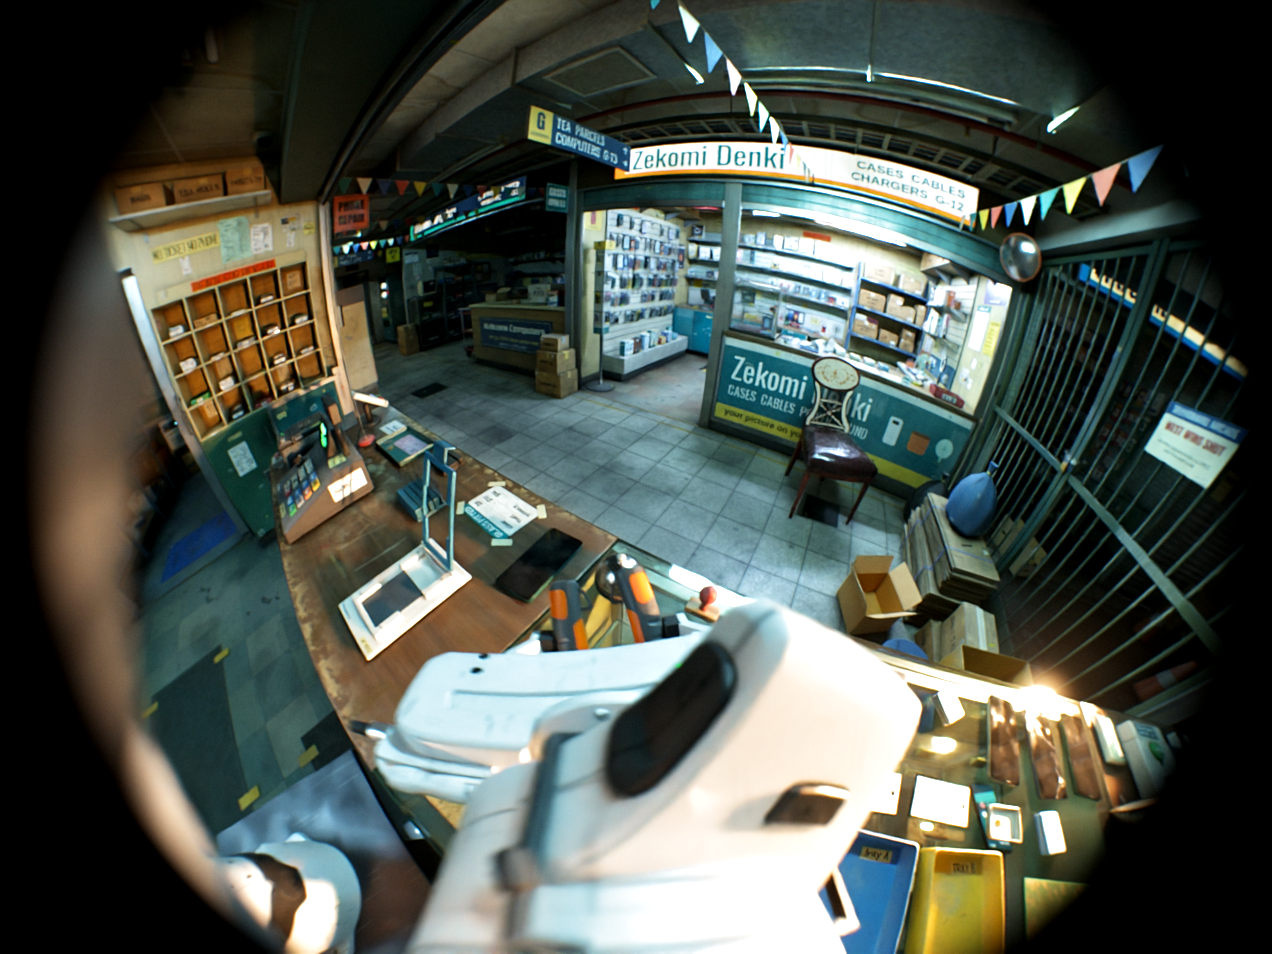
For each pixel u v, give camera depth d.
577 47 0.544
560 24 0.493
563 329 3.437
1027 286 0.959
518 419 3.008
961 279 1.972
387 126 0.922
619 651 0.147
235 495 1.043
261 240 0.832
